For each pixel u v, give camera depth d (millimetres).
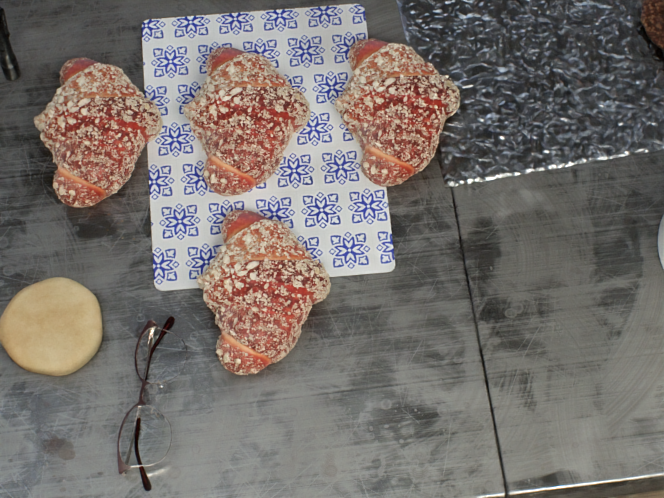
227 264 1433
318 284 1432
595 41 1591
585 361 1445
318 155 1532
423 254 1489
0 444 1408
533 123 1550
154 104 1526
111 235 1496
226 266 1430
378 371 1439
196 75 1569
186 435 1412
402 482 1395
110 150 1490
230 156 1485
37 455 1404
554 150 1537
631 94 1565
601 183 1523
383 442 1411
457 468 1401
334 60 1577
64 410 1422
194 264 1482
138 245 1492
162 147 1534
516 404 1427
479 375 1438
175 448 1407
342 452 1407
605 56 1583
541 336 1455
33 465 1400
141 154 1533
